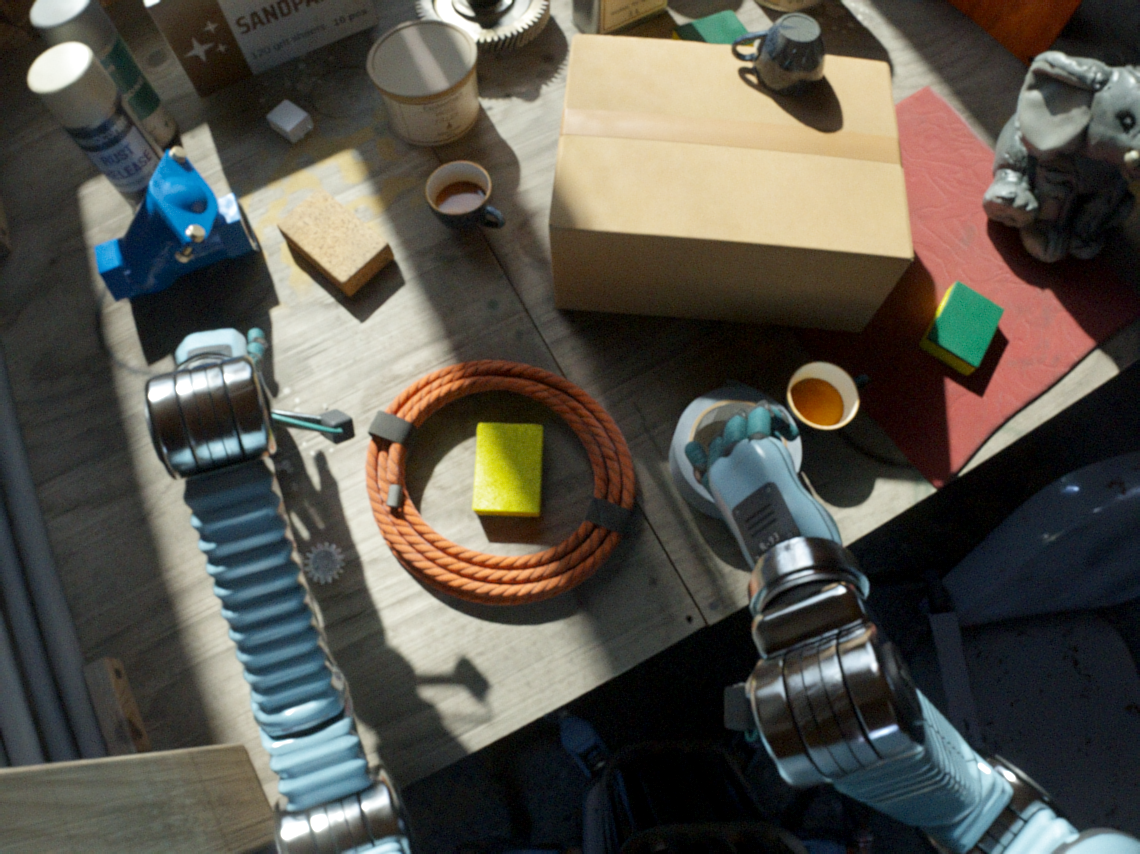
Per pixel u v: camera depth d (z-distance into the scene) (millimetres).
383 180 801
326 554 662
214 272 762
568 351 735
